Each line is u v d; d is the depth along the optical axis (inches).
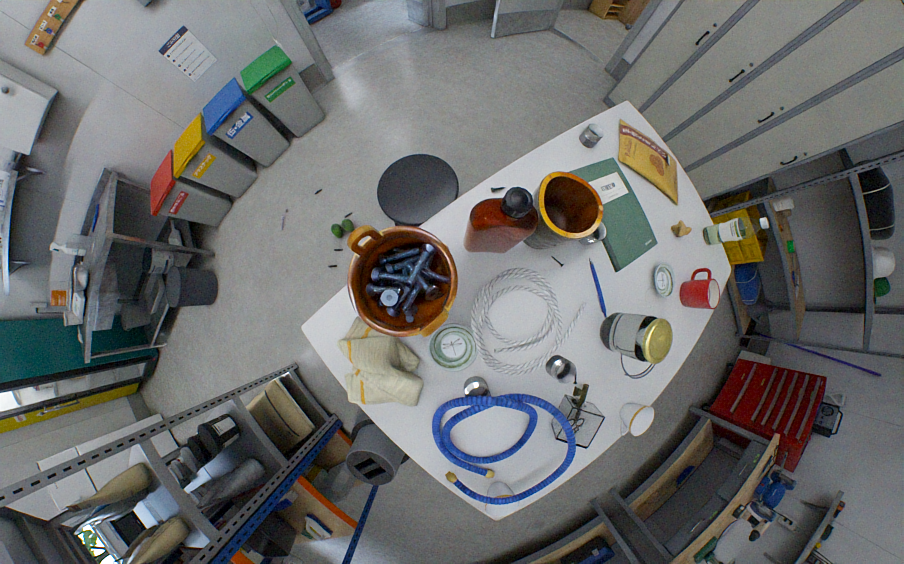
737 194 34.85
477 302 15.75
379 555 41.60
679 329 16.20
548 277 16.39
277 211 46.22
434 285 13.31
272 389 36.69
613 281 16.38
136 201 23.63
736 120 17.13
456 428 15.90
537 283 16.03
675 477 33.18
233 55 20.93
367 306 11.45
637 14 41.20
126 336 30.93
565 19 50.59
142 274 36.61
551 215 15.80
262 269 45.63
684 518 23.44
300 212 46.18
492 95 47.59
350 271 10.71
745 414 25.43
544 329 15.83
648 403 15.89
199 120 24.09
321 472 37.77
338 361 16.10
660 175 15.65
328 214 46.13
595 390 16.01
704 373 44.40
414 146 46.80
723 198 40.94
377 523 42.59
